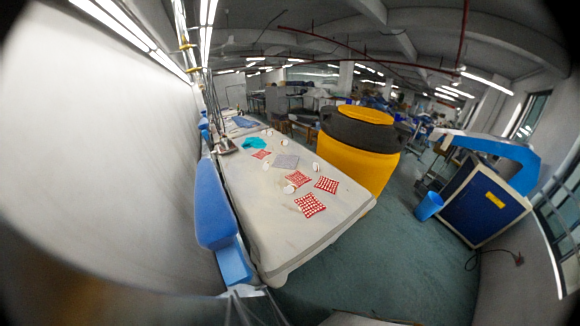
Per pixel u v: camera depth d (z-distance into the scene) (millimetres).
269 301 462
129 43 206
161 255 287
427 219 1345
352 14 1599
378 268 1033
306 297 925
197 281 399
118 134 229
